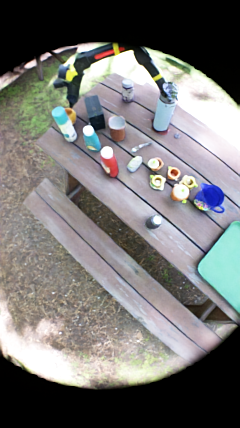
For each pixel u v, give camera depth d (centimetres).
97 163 81.1
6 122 190.8
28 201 118.6
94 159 82.4
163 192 74.1
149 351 126.9
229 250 65.5
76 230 109.9
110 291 100.4
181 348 87.9
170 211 72.3
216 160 72.9
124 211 75.2
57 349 137.7
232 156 72.0
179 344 88.7
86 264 105.2
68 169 82.8
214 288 64.1
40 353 138.8
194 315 90.8
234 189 69.5
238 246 65.2
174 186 73.8
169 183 74.6
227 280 63.6
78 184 119.3
